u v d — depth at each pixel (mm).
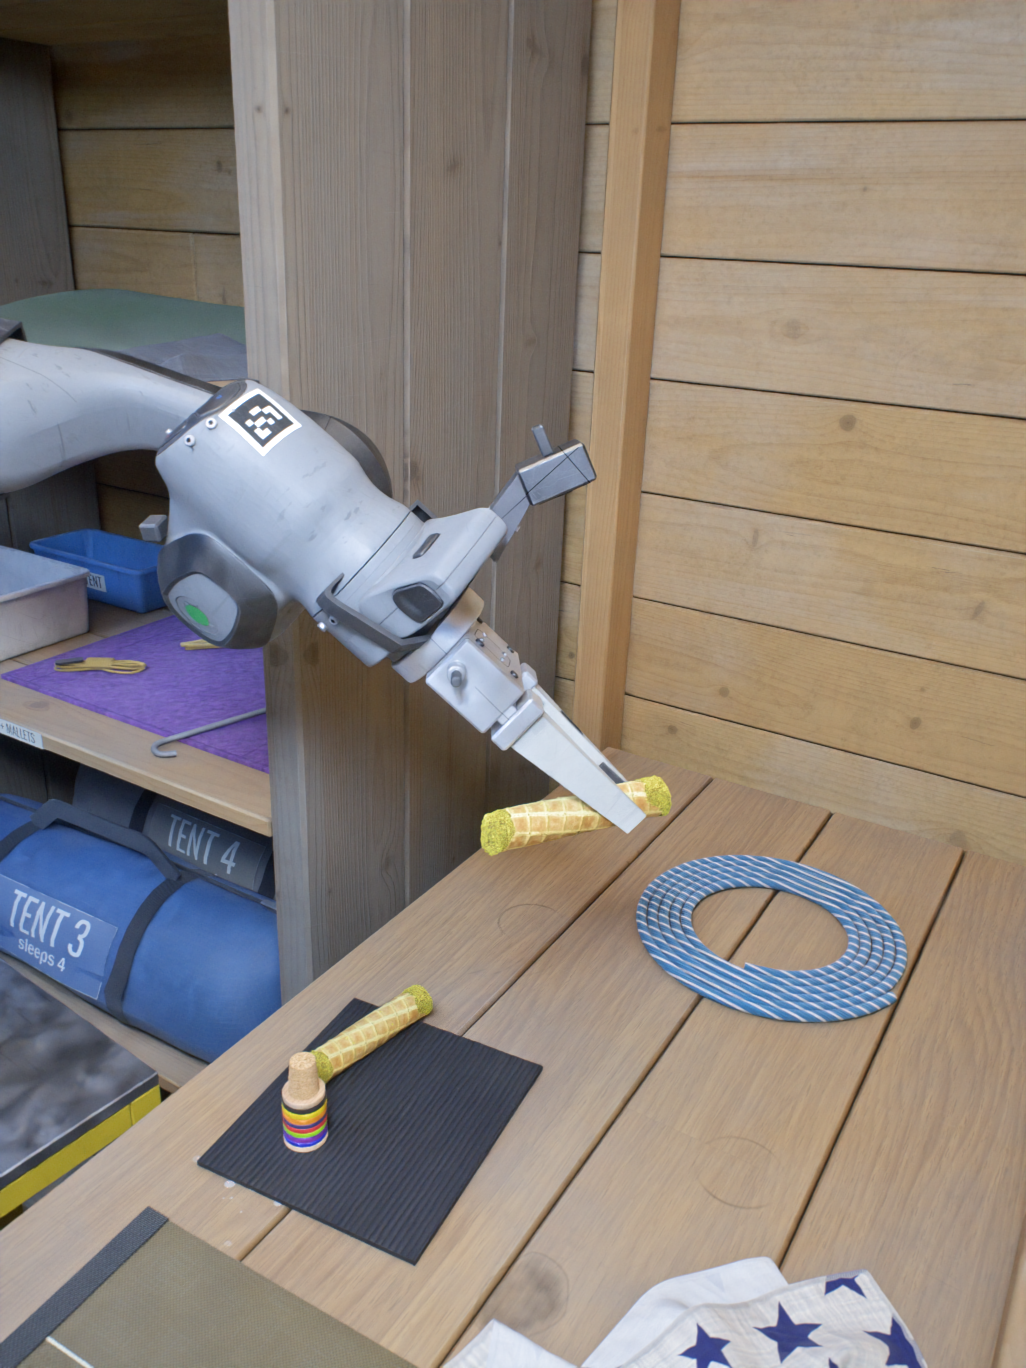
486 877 1153
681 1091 878
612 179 1228
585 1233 752
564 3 1122
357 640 652
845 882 1150
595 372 1310
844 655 1331
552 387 1279
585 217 1332
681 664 1451
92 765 1216
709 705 1448
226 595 668
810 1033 946
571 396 1414
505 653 690
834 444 1259
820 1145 831
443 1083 870
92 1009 1450
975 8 1063
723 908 1116
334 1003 961
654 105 1198
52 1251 725
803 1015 955
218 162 1594
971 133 1097
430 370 1070
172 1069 1354
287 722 1029
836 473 1268
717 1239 751
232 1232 743
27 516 1729
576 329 1382
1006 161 1089
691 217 1266
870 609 1297
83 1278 702
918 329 1177
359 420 995
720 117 1215
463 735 1286
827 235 1196
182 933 1348
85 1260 719
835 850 1228
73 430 764
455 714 1259
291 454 621
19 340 787
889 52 1112
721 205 1244
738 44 1183
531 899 1119
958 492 1206
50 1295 695
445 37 977
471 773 1323
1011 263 1113
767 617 1367
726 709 1437
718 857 1187
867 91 1133
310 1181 778
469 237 1075
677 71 1224
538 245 1184
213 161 1598
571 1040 928
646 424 1372
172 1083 1335
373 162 934
